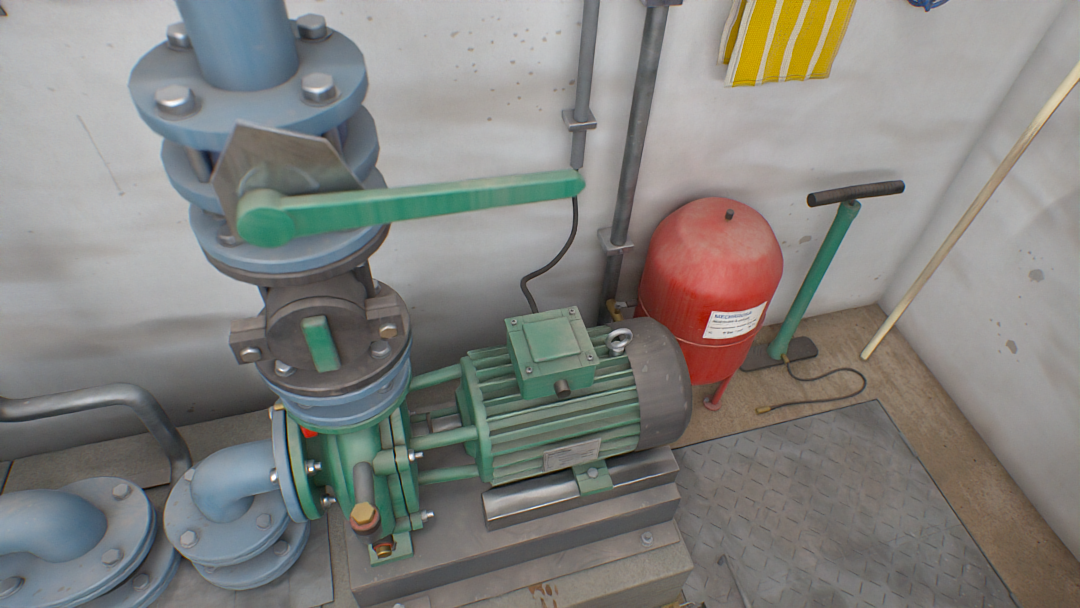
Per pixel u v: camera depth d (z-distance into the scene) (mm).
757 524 1469
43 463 1209
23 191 951
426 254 1272
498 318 1479
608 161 1239
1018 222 1473
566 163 1212
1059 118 1344
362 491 830
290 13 883
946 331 1729
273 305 664
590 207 1312
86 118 902
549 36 1020
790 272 1701
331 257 613
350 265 635
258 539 972
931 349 1790
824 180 1473
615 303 1416
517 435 981
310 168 489
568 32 1025
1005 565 1455
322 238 617
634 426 1036
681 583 1241
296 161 481
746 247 1213
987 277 1578
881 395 1736
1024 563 1462
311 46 581
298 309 644
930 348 1793
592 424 1006
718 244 1211
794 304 1633
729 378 1573
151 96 513
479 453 976
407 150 1092
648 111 1109
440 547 1073
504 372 996
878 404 1716
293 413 817
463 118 1079
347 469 867
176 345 1250
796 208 1515
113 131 924
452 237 1260
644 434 1036
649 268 1305
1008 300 1533
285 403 817
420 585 1093
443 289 1357
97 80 871
